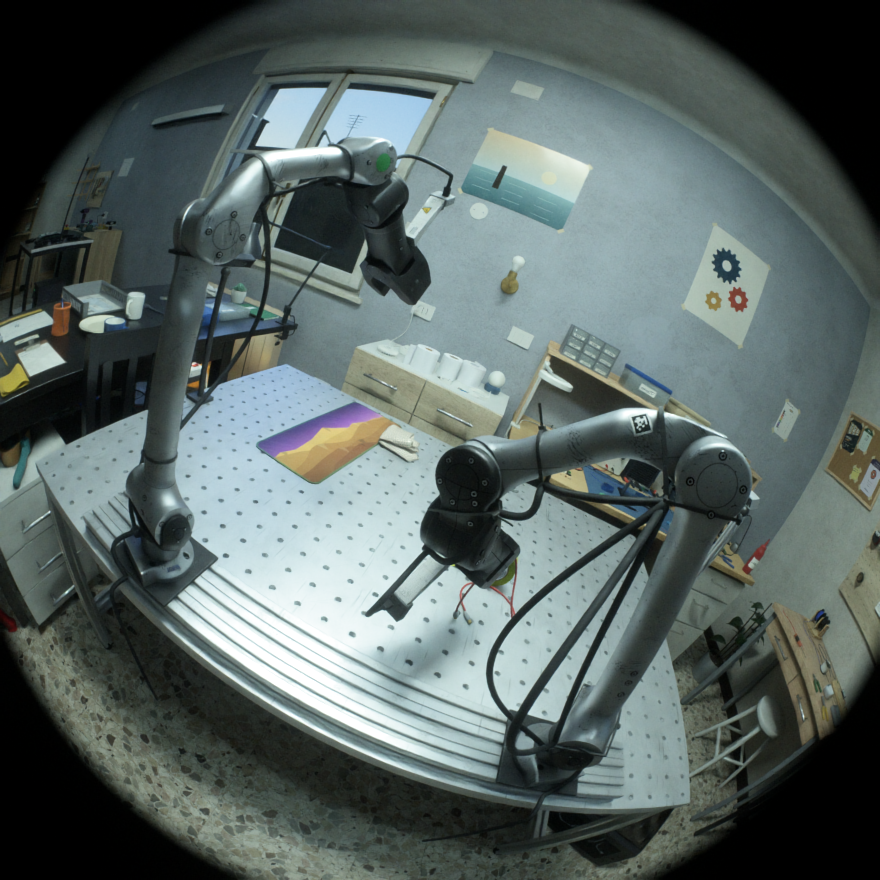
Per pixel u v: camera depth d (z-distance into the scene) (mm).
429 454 1224
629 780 416
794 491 1755
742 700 1366
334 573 655
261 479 784
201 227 262
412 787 844
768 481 1793
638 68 996
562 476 1462
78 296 1002
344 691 424
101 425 725
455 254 1835
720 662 1606
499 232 1749
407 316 1998
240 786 617
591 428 316
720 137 1174
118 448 624
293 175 326
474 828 739
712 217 1431
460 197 1724
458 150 1630
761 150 989
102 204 2167
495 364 1982
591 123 1414
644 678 671
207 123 1752
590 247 1673
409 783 855
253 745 769
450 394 1659
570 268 1734
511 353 1944
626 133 1386
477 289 1873
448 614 678
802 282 1359
